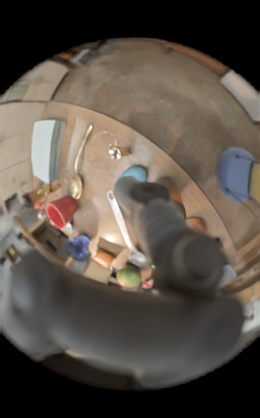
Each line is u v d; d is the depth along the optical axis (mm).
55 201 271
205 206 235
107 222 363
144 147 200
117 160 233
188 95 358
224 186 623
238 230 911
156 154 203
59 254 1860
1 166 424
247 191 510
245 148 405
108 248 463
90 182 287
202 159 690
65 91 409
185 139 644
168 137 680
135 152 212
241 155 389
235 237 983
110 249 463
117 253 467
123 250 439
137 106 561
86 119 176
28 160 905
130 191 55
